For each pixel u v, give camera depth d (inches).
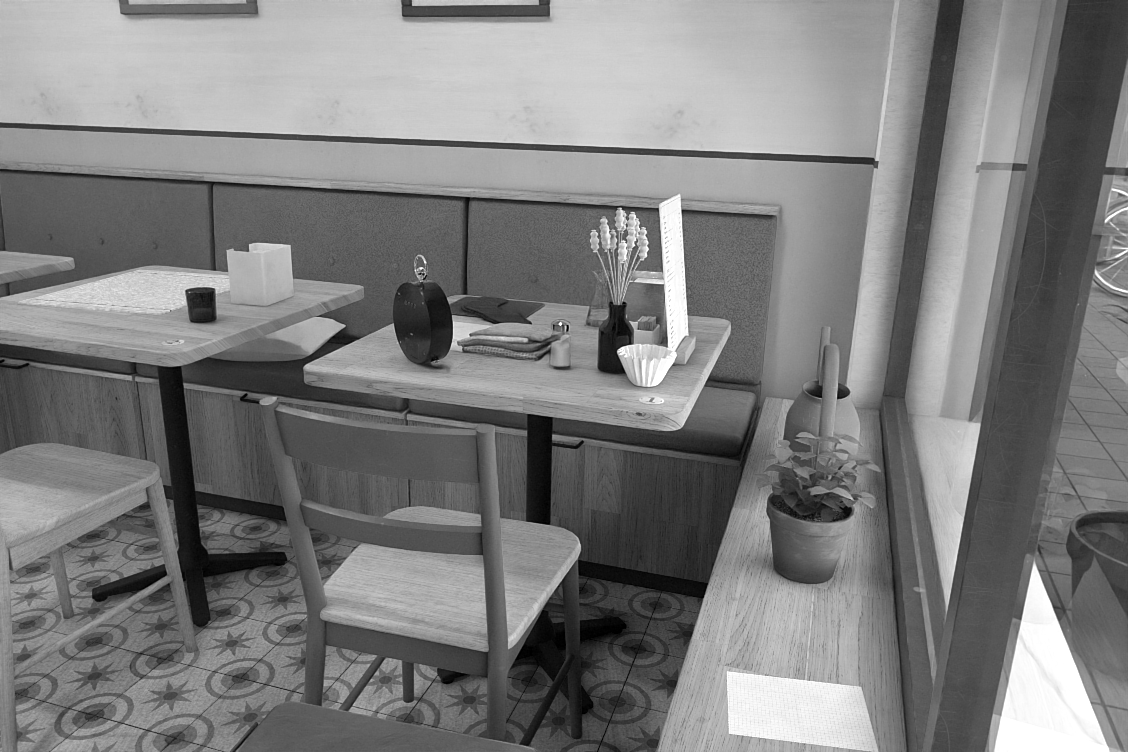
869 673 47.28
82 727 69.01
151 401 102.27
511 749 42.80
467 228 101.93
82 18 111.63
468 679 75.88
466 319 76.98
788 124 89.52
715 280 93.26
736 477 82.73
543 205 97.51
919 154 79.80
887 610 53.28
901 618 50.45
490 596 48.64
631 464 85.68
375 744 42.91
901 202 82.88
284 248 81.72
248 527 101.57
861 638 50.39
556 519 90.03
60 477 70.56
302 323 101.98
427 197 101.61
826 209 90.70
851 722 43.45
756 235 91.04
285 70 105.01
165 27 108.34
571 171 97.80
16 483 69.29
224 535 99.52
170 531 74.51
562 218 96.96
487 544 46.92
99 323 72.58
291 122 106.72
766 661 48.08
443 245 101.94
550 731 69.88
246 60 106.22
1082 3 27.05
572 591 64.11
